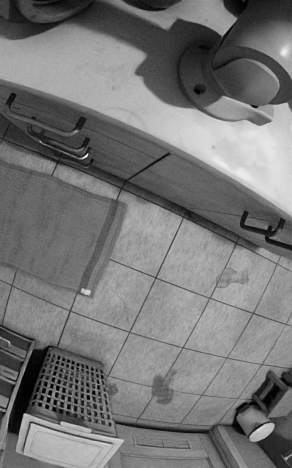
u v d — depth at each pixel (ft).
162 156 1.391
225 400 4.724
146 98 0.799
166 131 0.830
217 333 4.342
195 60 0.744
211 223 3.987
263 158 0.909
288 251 2.629
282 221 1.292
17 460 2.164
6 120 3.163
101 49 0.736
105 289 3.850
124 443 3.777
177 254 3.964
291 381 4.543
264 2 0.371
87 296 3.789
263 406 4.362
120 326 3.988
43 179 3.410
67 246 3.622
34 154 3.349
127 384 4.199
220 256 4.103
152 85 0.794
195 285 4.102
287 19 0.336
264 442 4.293
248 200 1.365
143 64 0.774
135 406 4.324
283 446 3.750
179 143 0.848
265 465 3.517
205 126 0.851
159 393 4.354
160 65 0.785
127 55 0.757
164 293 4.028
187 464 3.633
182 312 4.141
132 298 3.948
